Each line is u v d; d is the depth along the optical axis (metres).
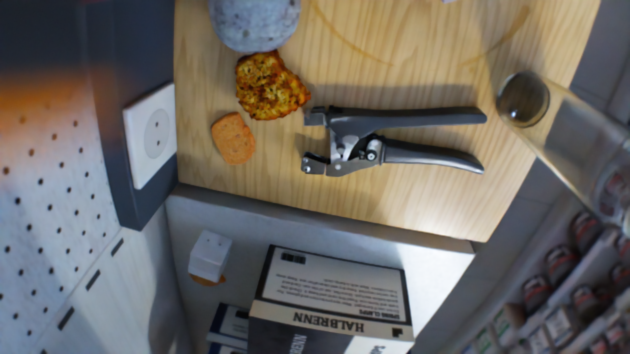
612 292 1.078
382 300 0.379
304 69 0.300
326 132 0.333
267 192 0.383
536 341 1.244
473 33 0.261
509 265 1.627
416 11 0.258
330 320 0.342
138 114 0.247
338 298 0.371
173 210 0.418
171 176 0.362
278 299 0.354
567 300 1.164
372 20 0.268
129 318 0.347
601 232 1.071
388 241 0.407
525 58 0.265
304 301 0.359
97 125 0.242
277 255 0.413
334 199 0.379
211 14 0.218
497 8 0.245
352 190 0.369
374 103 0.311
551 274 1.294
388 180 0.357
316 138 0.338
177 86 0.320
